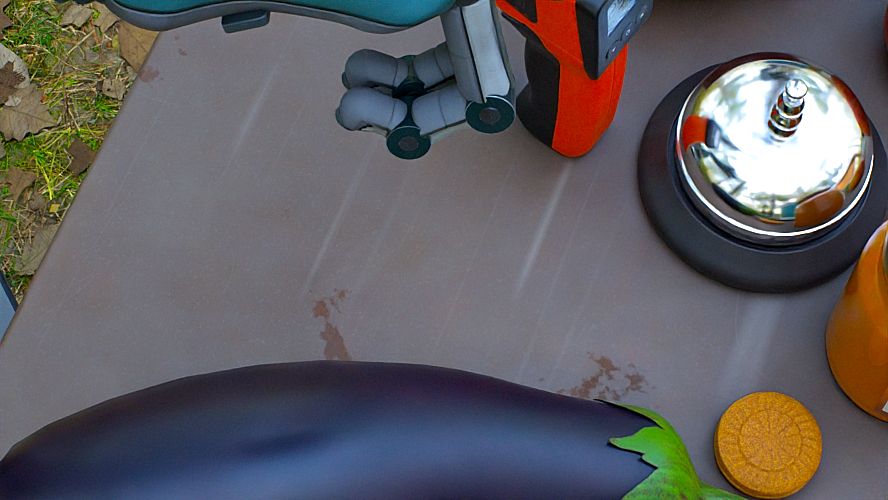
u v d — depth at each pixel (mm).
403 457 787
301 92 957
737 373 909
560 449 812
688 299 922
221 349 904
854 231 919
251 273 919
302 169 941
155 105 951
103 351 902
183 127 947
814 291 926
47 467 778
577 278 924
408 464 787
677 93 947
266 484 770
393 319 913
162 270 918
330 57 965
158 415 785
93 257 920
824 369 911
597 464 815
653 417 838
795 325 919
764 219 893
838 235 915
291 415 785
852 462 894
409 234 930
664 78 967
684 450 837
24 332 904
